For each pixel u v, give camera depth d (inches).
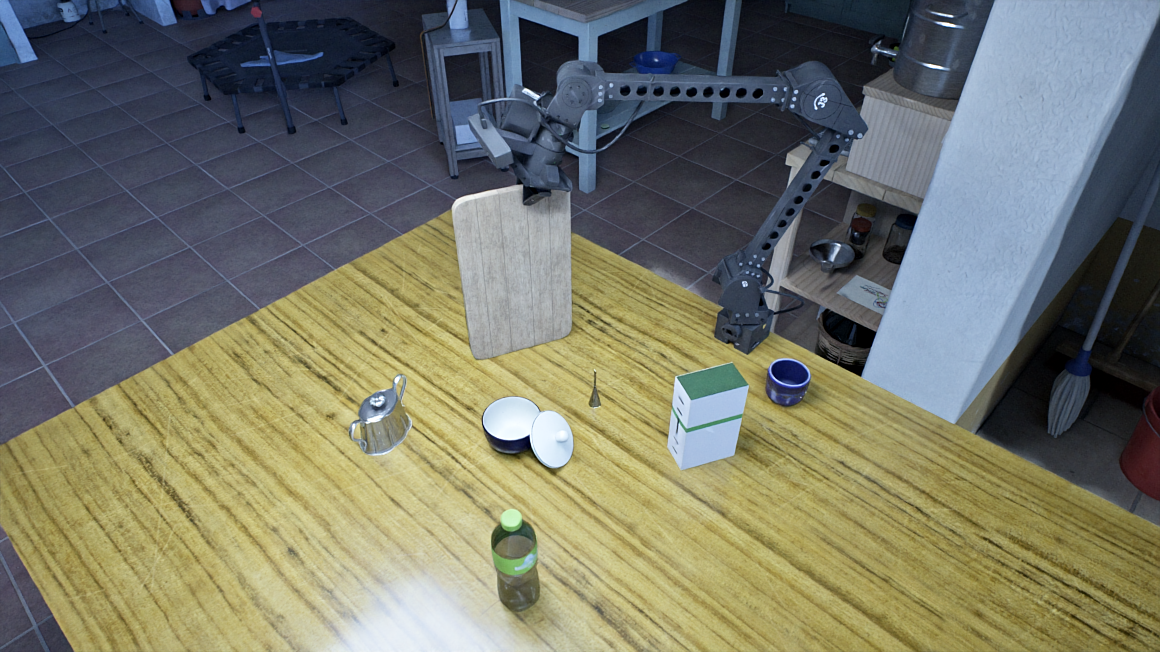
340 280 68.50
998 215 59.09
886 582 44.77
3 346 111.49
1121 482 89.33
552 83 180.97
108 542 47.85
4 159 156.17
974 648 41.67
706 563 45.93
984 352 65.72
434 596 44.59
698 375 48.29
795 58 190.01
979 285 63.04
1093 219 76.04
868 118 73.11
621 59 191.65
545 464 50.42
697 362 59.45
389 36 207.15
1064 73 51.30
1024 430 95.68
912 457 51.87
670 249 127.40
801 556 46.18
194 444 53.92
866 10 198.79
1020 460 51.51
